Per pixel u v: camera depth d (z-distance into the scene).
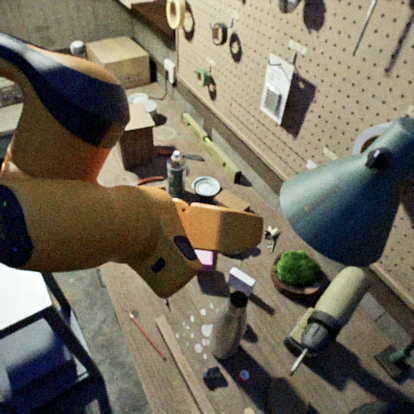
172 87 1.510
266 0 0.733
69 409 1.348
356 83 0.593
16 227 0.230
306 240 0.365
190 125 1.336
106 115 0.279
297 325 0.725
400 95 0.525
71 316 1.498
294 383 0.645
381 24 0.514
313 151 0.757
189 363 0.717
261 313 0.802
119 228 0.286
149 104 1.362
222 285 0.856
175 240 0.321
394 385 0.687
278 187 0.990
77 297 1.714
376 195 0.329
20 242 0.232
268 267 0.897
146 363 0.715
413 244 0.590
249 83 0.899
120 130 0.306
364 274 0.607
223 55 0.972
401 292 0.642
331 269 0.883
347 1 0.554
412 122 0.306
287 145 0.837
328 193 0.352
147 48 1.647
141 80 1.609
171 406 0.656
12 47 0.274
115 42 1.636
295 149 0.813
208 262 0.871
